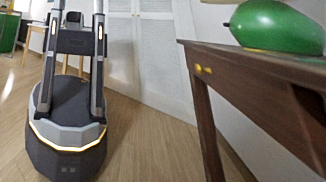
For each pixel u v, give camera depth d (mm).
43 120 580
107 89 1340
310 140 107
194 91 382
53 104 697
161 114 1020
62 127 550
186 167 630
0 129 735
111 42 1484
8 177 519
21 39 2776
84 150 530
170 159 662
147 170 598
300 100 115
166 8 1228
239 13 314
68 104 710
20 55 2252
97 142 572
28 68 1693
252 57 148
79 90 873
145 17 1317
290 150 122
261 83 148
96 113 621
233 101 197
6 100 997
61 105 695
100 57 695
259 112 153
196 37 1046
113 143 720
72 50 706
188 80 995
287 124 123
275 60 123
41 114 602
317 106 109
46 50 692
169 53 1121
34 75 1498
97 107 629
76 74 1656
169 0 1234
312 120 109
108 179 547
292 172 406
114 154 658
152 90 1122
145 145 728
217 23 752
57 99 746
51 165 513
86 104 719
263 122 149
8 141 669
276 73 122
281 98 127
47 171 512
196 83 383
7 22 2458
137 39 1307
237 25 308
